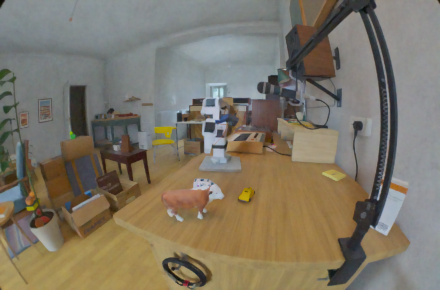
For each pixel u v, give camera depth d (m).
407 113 0.200
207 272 0.356
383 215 0.192
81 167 1.394
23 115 1.564
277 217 0.324
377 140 0.354
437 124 0.095
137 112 3.961
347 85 0.550
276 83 3.235
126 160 1.642
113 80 4.007
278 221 0.309
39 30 0.906
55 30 1.255
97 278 0.555
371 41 0.131
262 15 2.335
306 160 0.693
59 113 2.713
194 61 5.561
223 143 0.608
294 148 0.698
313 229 0.266
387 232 0.172
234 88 6.580
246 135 1.085
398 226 0.188
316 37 0.297
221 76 6.601
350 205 0.319
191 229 0.291
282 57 2.716
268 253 0.225
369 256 0.152
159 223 0.300
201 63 6.006
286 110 1.610
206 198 0.317
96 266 0.645
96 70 3.689
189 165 0.667
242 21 2.643
